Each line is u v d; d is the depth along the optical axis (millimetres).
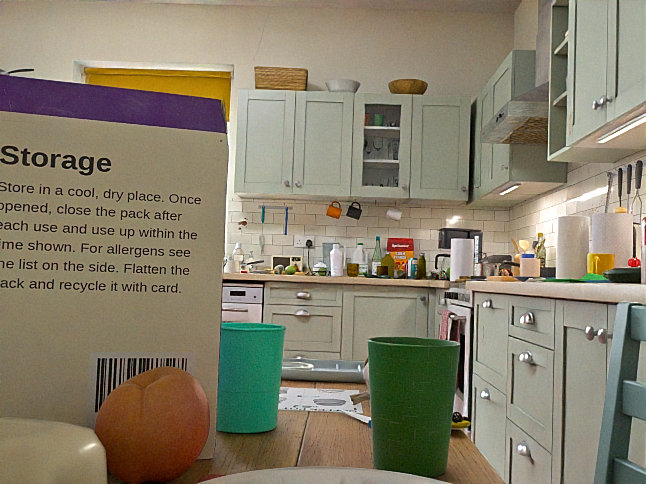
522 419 2110
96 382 500
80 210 502
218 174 533
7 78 497
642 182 2650
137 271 512
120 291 507
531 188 3799
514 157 3559
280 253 4786
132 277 511
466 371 2947
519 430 2140
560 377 1766
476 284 2703
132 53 4890
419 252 4765
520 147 3561
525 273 2726
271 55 4866
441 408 498
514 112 2968
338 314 4156
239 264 4363
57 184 498
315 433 627
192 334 523
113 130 511
